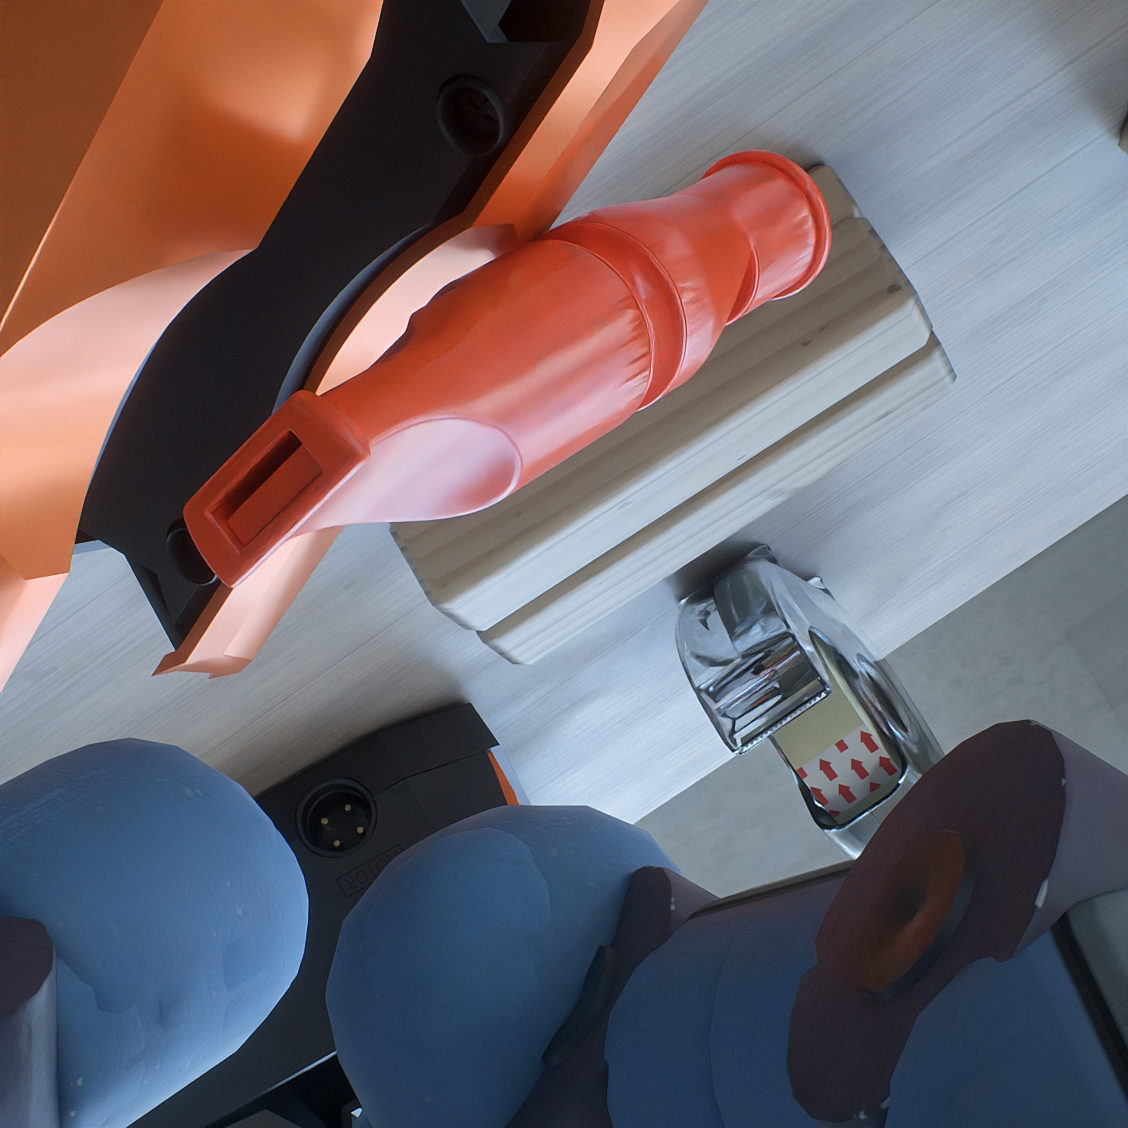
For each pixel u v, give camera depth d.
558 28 0.287
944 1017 0.096
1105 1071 0.087
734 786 1.222
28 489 0.253
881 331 0.471
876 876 0.110
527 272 0.247
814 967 0.110
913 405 0.508
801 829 1.219
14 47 0.209
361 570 0.527
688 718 0.705
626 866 0.138
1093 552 1.299
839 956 0.109
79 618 0.483
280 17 0.208
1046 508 0.708
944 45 0.463
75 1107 0.146
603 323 0.248
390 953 0.136
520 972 0.134
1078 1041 0.089
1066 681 1.284
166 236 0.225
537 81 0.237
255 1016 0.159
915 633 0.742
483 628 0.494
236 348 0.269
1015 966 0.095
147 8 0.205
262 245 0.261
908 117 0.480
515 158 0.240
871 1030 0.102
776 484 0.507
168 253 0.227
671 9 0.235
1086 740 1.270
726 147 0.456
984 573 0.728
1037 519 0.712
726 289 0.267
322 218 0.255
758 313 0.473
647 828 1.204
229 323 0.268
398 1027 0.136
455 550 0.478
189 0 0.205
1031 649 1.288
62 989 0.145
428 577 0.478
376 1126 0.141
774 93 0.448
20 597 0.263
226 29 0.208
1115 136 0.531
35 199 0.220
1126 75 0.509
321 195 0.254
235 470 0.224
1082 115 0.515
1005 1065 0.091
